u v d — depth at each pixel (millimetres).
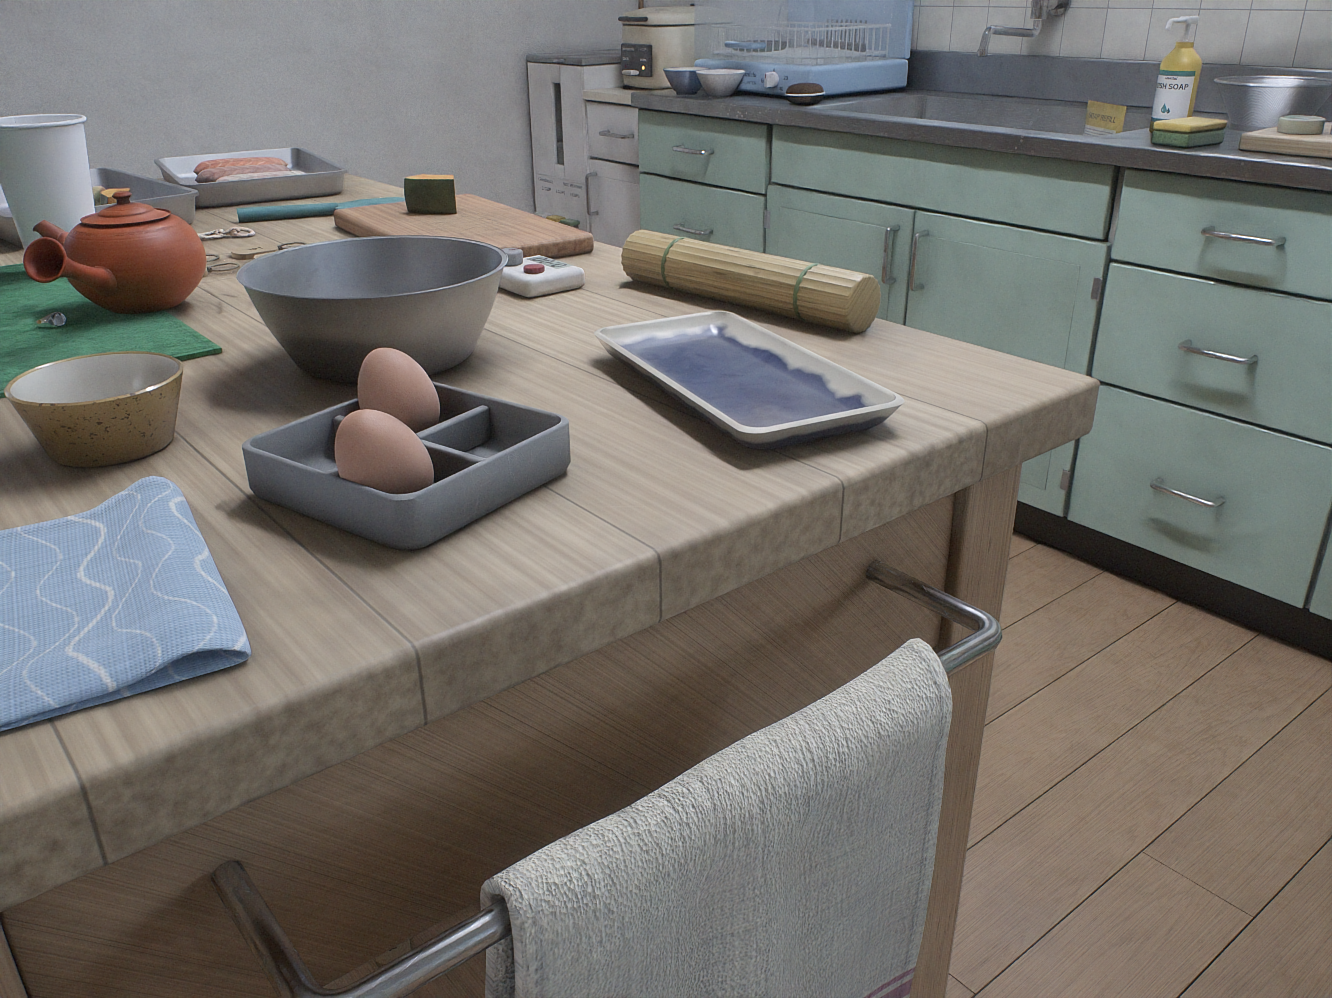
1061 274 2077
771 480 601
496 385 748
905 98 2701
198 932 483
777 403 689
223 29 2850
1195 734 1751
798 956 589
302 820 498
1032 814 1590
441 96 3285
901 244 2355
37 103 2647
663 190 2923
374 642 459
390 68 3160
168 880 465
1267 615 2004
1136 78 2399
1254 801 1609
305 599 492
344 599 491
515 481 574
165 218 902
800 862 565
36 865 382
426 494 521
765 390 711
